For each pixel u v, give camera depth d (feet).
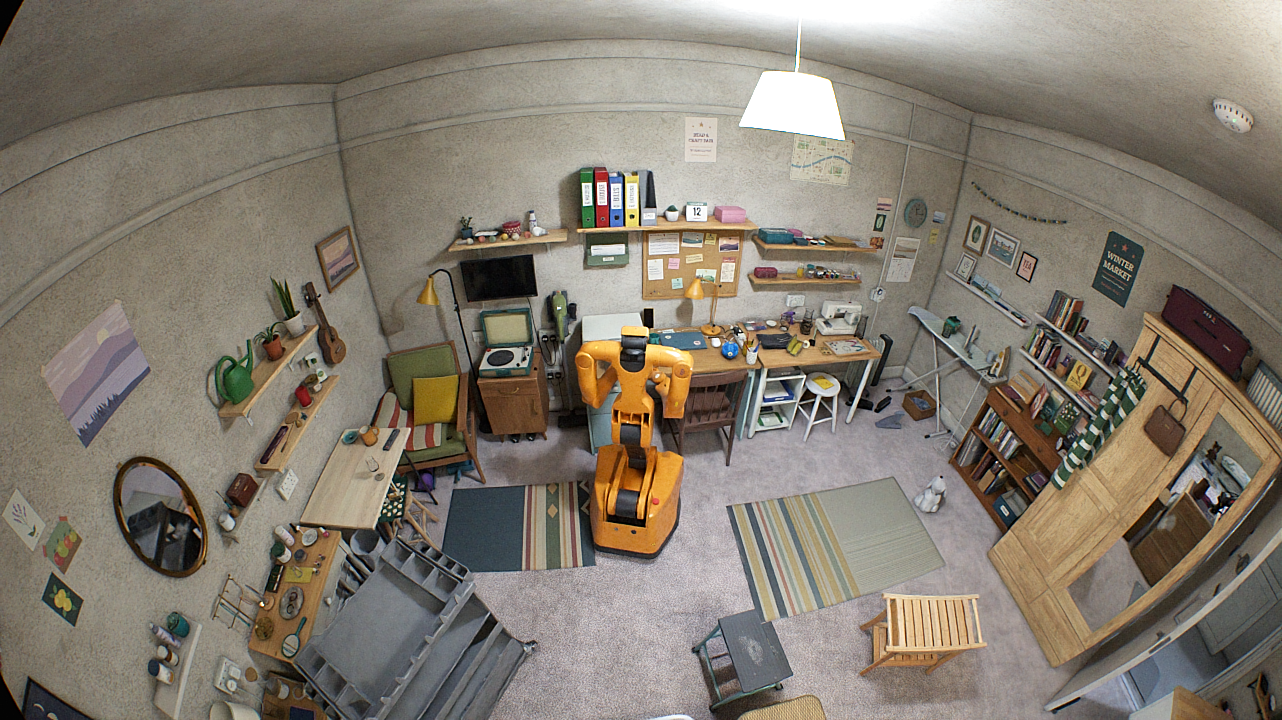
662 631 6.108
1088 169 4.698
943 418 10.528
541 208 8.021
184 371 2.801
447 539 7.363
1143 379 3.247
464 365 9.841
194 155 2.527
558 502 8.445
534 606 6.378
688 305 9.897
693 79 6.928
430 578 3.575
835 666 5.309
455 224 7.844
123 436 1.678
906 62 4.836
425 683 3.245
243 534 3.447
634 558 7.381
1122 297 4.491
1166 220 3.062
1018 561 5.677
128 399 1.817
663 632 6.091
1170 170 2.551
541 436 10.158
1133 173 3.560
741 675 4.282
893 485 8.707
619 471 7.458
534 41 5.770
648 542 7.024
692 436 10.308
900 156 8.274
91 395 1.254
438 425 8.382
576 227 8.388
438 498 8.243
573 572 7.053
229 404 3.544
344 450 6.205
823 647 5.652
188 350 2.886
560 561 7.226
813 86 3.073
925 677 4.754
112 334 1.592
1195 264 2.550
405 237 7.746
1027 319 7.259
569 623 6.158
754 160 8.070
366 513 5.162
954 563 6.667
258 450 4.170
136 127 1.358
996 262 8.091
